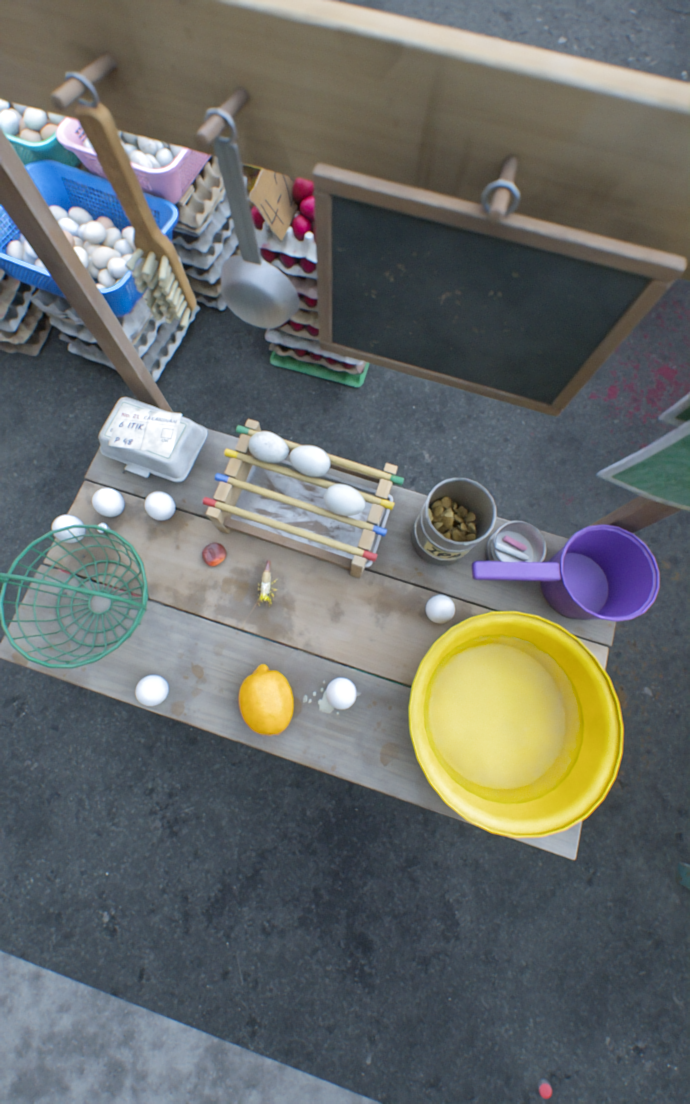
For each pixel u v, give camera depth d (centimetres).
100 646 74.4
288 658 74.5
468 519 74.7
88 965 109.4
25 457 142.4
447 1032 107.0
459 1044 106.4
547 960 110.8
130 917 112.0
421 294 35.4
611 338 33.5
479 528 73.2
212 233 136.2
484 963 110.5
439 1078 104.8
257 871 114.8
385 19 25.5
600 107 25.1
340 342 43.3
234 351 152.9
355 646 75.1
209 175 129.9
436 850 116.4
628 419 148.2
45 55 31.6
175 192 118.7
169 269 41.4
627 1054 106.3
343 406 148.2
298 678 73.7
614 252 27.9
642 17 197.7
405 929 112.0
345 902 113.3
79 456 142.7
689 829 118.3
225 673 73.8
